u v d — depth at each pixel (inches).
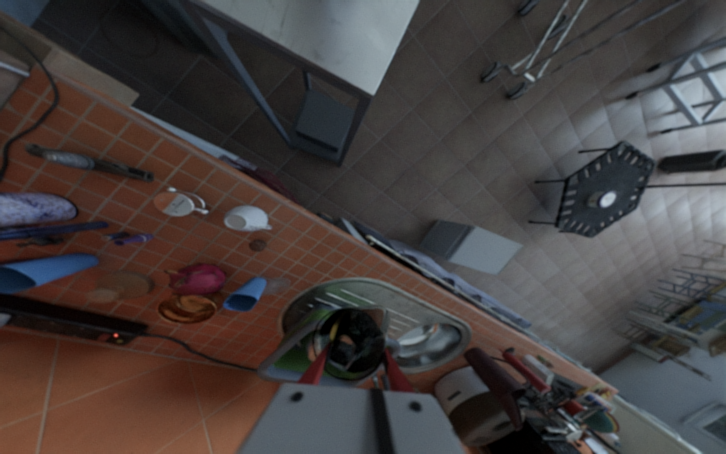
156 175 13.61
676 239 101.97
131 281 15.39
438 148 52.87
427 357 33.53
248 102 39.85
